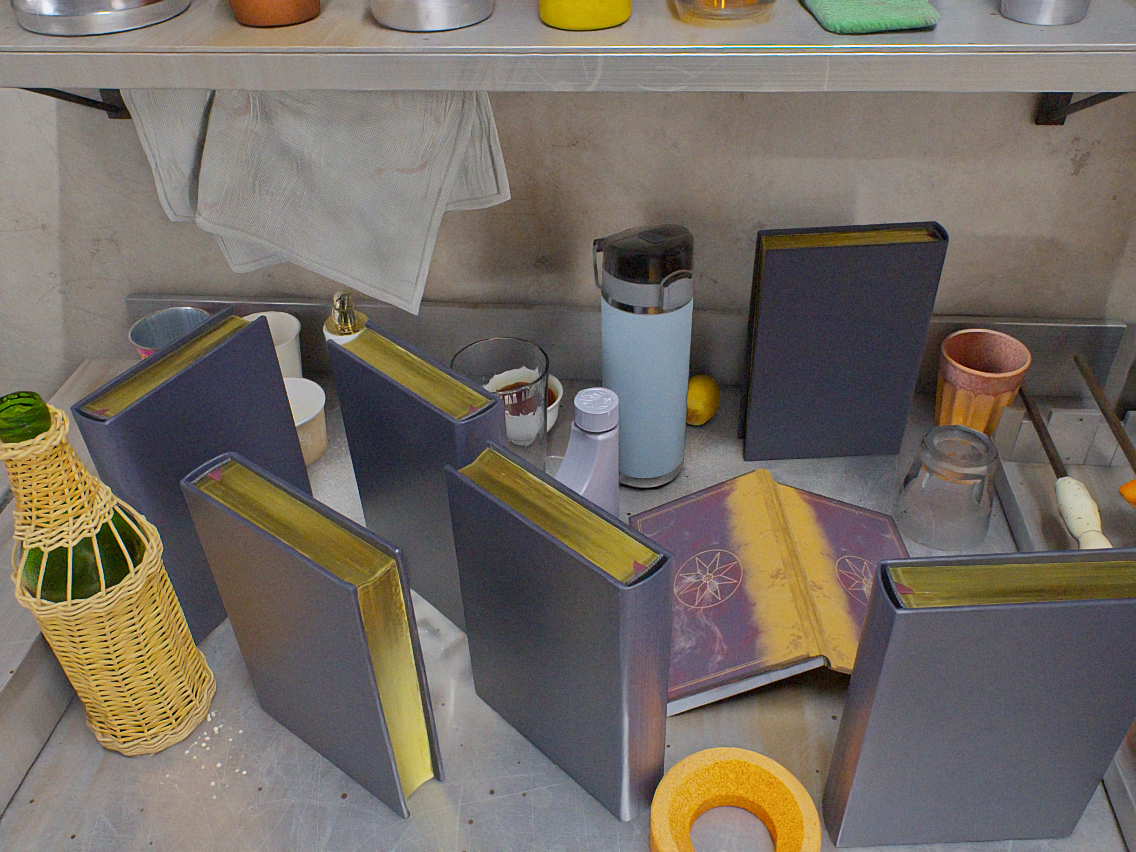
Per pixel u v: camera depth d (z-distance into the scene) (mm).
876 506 917
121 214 1048
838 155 924
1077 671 547
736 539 811
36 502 605
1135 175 907
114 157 1007
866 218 960
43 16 635
